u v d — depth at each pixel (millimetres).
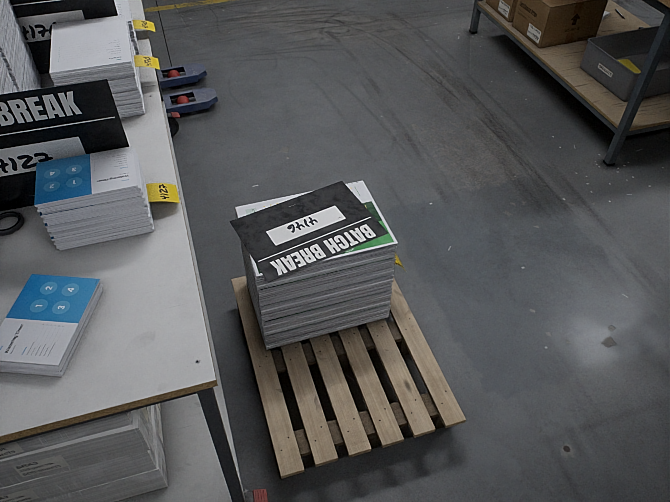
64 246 1308
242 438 1932
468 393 2048
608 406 2014
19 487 1398
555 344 2192
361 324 2083
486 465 1869
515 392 2051
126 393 1063
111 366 1103
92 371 1095
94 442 1350
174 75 3410
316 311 1927
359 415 1857
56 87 1183
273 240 1823
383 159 2975
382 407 1857
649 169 2920
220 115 3250
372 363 2133
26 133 1249
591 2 3229
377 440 1870
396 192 2796
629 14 3640
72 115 1247
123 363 1108
